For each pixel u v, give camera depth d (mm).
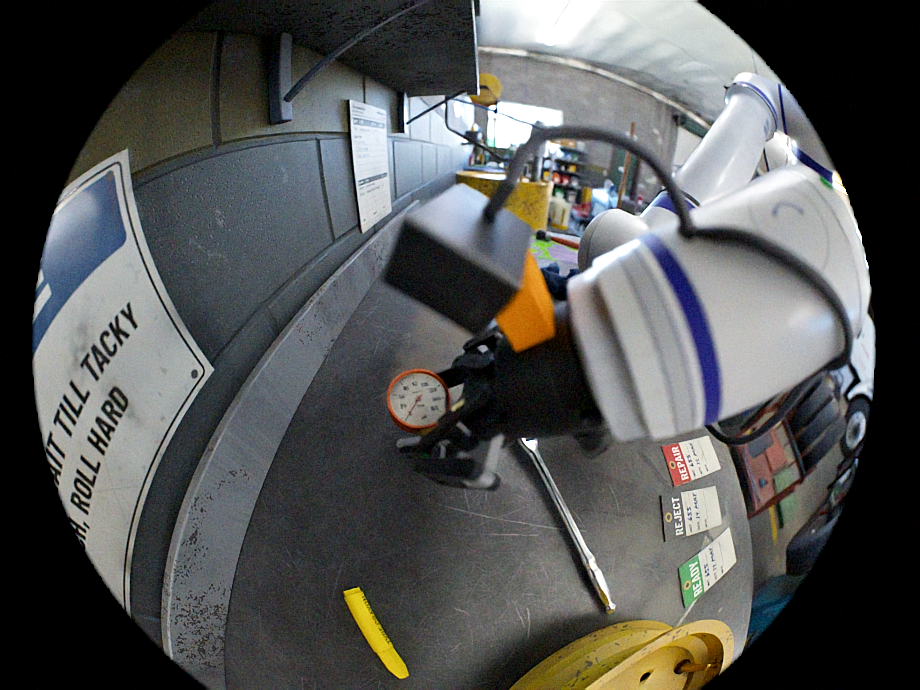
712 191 133
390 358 366
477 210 99
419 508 215
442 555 181
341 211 404
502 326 117
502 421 139
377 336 402
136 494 52
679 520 170
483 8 1612
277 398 251
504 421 136
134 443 65
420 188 957
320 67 135
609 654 68
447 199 93
